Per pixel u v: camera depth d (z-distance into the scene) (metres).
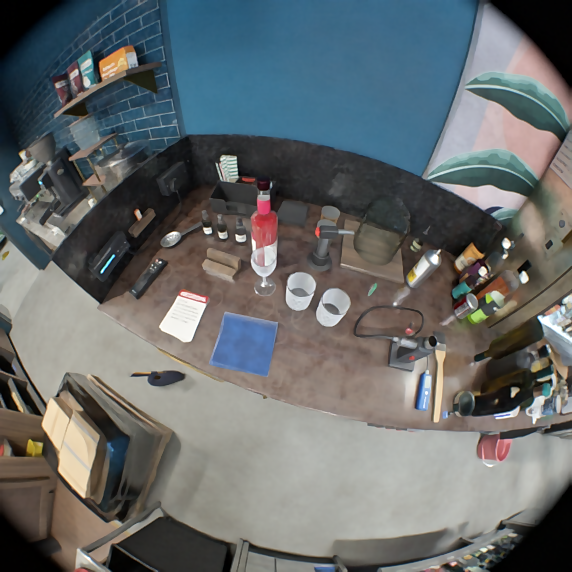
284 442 1.195
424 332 0.574
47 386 1.159
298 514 0.879
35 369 1.212
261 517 0.865
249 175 0.854
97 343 1.486
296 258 0.718
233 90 0.543
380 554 0.560
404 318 0.602
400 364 0.513
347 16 0.228
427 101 0.364
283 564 0.511
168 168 0.727
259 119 0.631
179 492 0.925
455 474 0.865
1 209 0.958
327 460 1.113
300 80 0.465
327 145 0.646
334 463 1.097
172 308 0.605
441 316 0.603
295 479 1.041
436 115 0.386
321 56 0.374
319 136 0.626
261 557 0.561
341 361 0.537
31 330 1.438
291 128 0.632
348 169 0.684
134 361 1.443
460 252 0.735
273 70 0.453
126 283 0.654
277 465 1.101
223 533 0.761
